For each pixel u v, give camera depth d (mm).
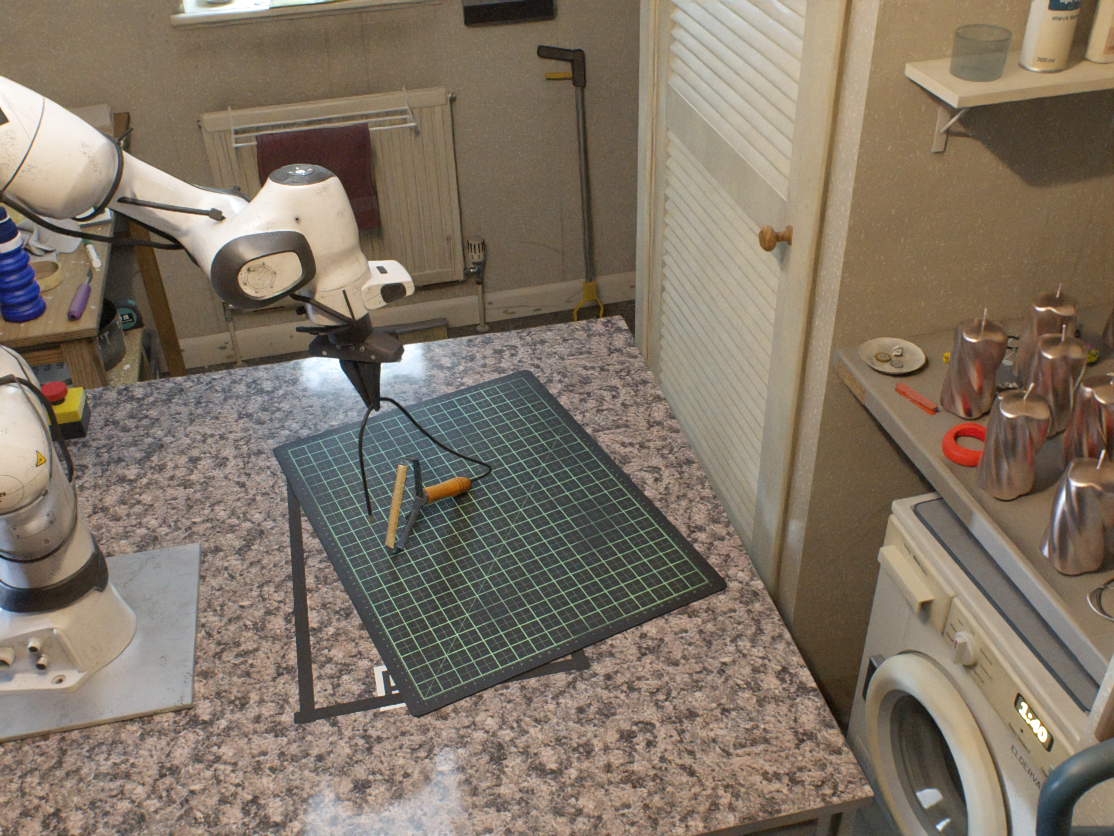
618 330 2002
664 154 2280
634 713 1309
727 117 1927
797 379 1788
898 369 1633
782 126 1720
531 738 1284
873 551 1989
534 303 3520
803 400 1826
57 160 1058
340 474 1683
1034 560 1308
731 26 1842
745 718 1299
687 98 2102
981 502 1393
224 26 2833
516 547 1542
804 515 1904
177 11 2785
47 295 2090
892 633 1787
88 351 2032
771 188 1788
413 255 3274
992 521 1365
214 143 2936
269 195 1213
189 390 1882
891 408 1560
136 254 3038
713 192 2071
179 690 1344
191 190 1266
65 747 1291
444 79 3053
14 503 1143
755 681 1344
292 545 1561
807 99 1571
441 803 1217
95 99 2854
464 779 1242
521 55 3069
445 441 1743
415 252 3271
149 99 2888
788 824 1241
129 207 1227
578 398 1833
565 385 1865
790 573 2013
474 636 1410
